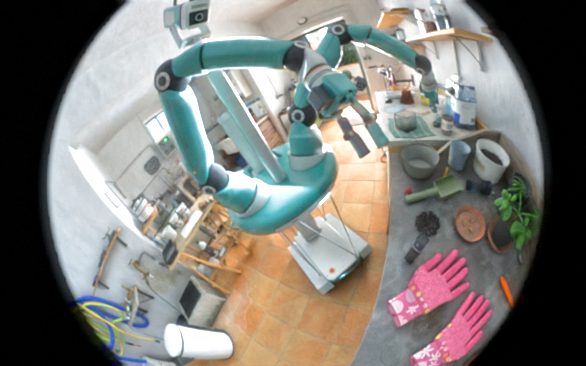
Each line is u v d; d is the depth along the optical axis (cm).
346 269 87.0
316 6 135.0
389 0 53.6
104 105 40.6
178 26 15.6
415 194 35.0
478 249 15.4
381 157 171.5
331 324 75.5
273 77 238.9
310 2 130.0
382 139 19.8
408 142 50.4
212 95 252.8
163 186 205.7
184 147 29.7
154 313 69.7
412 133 50.9
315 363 53.4
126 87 56.4
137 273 71.1
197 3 11.4
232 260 157.6
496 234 11.4
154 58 70.6
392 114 69.0
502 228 9.2
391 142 54.7
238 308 108.3
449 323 9.7
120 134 121.7
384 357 12.6
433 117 51.4
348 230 113.0
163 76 16.3
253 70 197.3
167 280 98.3
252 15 142.4
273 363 59.1
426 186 37.0
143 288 71.3
